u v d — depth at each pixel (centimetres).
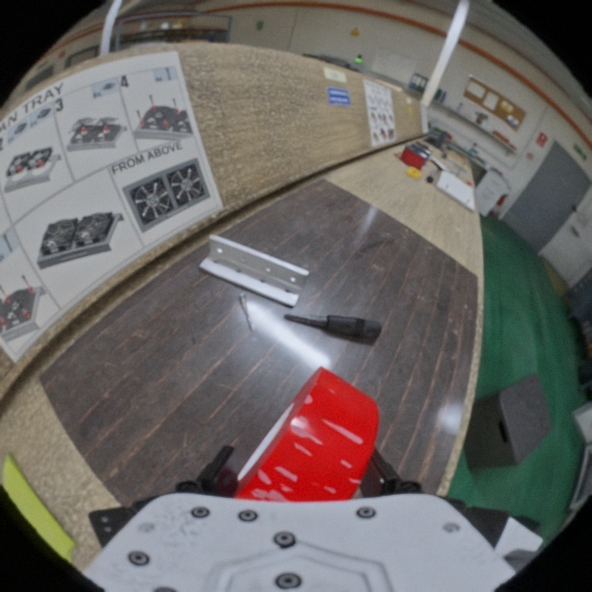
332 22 267.0
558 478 79.2
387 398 28.2
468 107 266.5
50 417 16.3
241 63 31.6
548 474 84.0
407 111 125.6
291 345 30.0
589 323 185.1
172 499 5.1
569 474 78.4
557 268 309.1
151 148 26.3
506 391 86.6
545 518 55.0
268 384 26.4
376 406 14.6
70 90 12.8
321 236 44.4
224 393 24.6
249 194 44.0
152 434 19.9
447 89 266.6
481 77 212.5
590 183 171.2
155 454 18.8
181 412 22.2
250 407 24.4
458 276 48.3
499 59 162.3
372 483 9.4
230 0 273.8
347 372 29.3
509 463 68.0
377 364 30.9
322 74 50.3
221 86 30.9
